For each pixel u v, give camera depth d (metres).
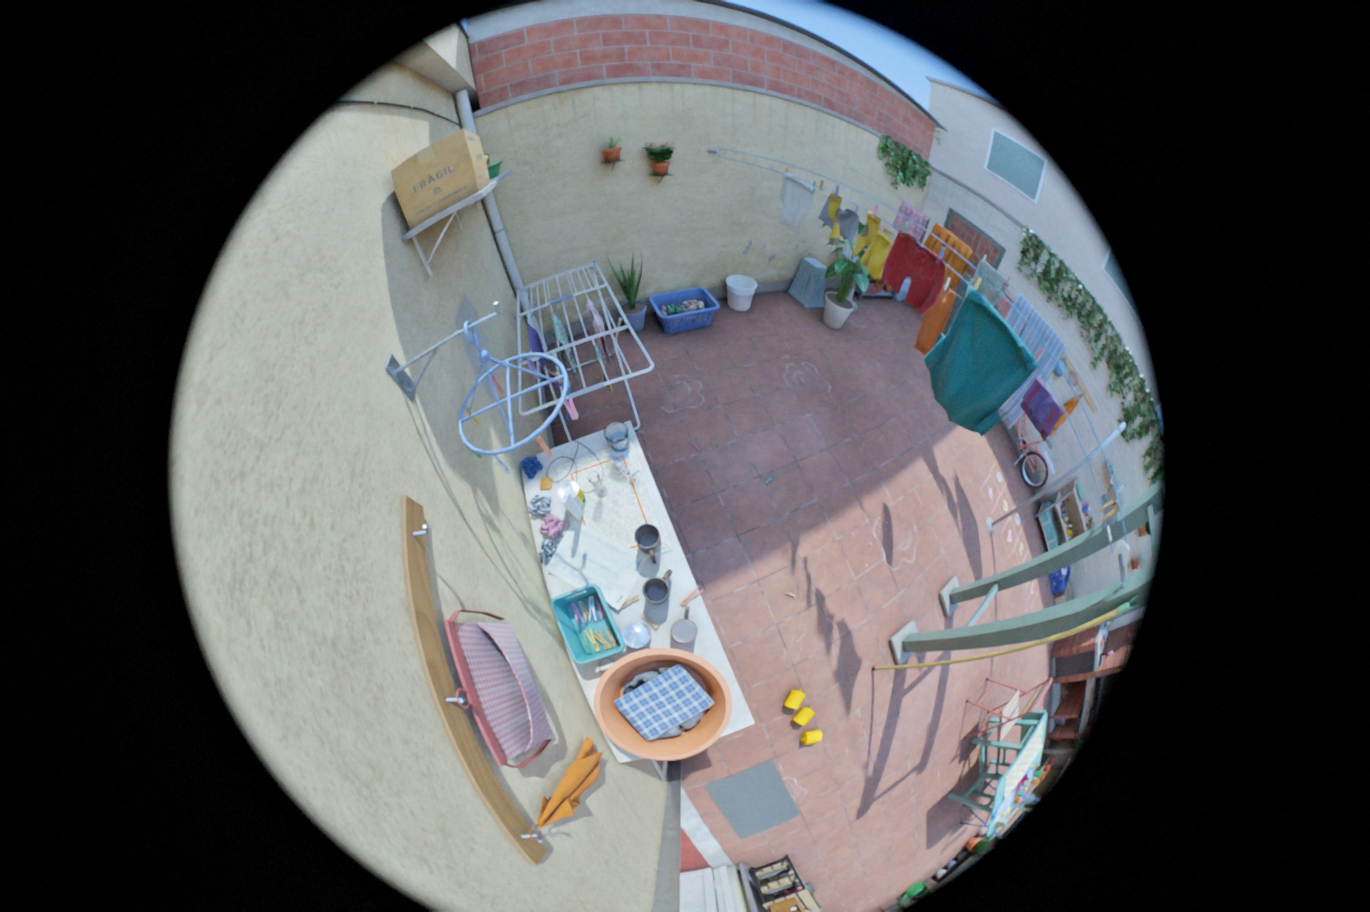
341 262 0.208
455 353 0.814
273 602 0.078
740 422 2.237
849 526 1.862
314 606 0.143
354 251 0.237
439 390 0.672
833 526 1.872
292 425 0.161
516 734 0.386
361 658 0.184
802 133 1.180
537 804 0.284
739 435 2.190
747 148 1.379
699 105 0.957
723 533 1.901
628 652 0.924
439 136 0.397
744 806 1.032
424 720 0.226
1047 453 1.455
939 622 1.453
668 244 2.200
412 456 0.493
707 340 2.626
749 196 1.863
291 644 0.081
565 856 0.190
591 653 0.919
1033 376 0.898
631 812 0.530
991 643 0.644
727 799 1.078
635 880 0.214
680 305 2.606
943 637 1.027
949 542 1.712
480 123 0.631
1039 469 1.632
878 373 2.456
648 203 1.778
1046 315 0.879
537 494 1.182
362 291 0.303
